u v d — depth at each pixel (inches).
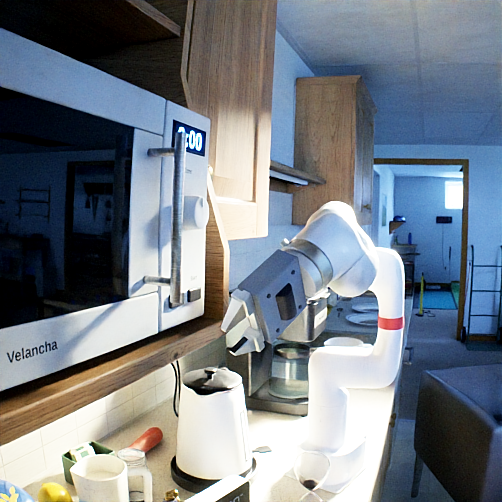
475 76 104.16
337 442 32.36
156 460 33.31
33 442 27.46
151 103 18.32
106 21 23.37
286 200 89.41
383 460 66.36
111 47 27.59
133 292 17.26
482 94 119.32
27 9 20.71
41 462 27.85
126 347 18.16
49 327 12.67
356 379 32.30
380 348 32.68
